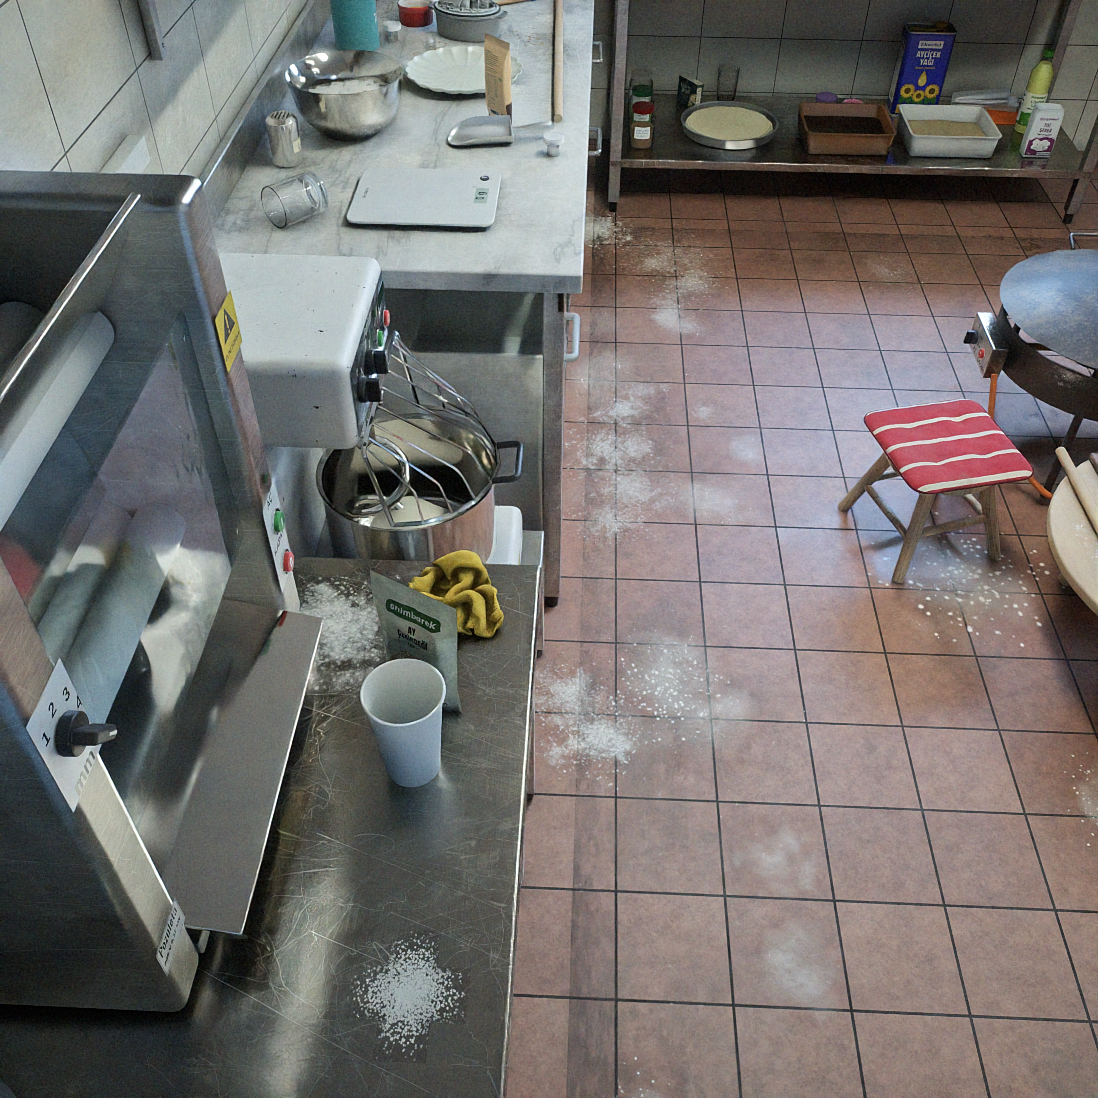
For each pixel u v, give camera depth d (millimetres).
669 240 3716
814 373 3153
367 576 1436
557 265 1867
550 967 1871
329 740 1246
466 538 1751
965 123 3867
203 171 1943
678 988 1846
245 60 2173
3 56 1285
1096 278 2675
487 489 1720
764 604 2490
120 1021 1015
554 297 1903
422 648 1207
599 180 4041
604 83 4148
